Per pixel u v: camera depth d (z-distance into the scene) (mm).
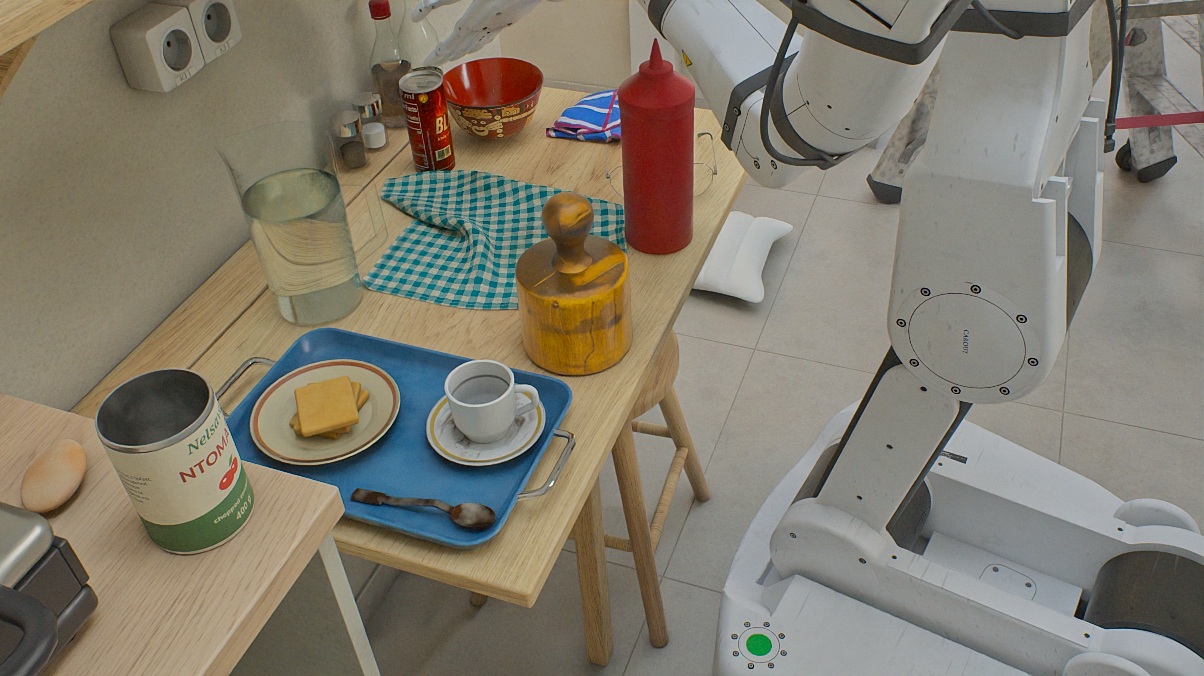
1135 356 2113
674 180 1128
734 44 891
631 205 1162
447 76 1387
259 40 1201
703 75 919
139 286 1099
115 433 707
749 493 1893
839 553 1252
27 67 919
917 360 1022
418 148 1309
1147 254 2363
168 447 666
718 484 1913
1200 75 2974
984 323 956
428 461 961
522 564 873
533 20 2888
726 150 1352
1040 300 912
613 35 2830
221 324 1130
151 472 674
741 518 1851
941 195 903
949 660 1198
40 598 633
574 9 2822
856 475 1210
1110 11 903
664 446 1990
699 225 1229
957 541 1372
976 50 862
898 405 1114
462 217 1231
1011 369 970
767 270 2385
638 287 1146
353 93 1399
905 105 760
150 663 665
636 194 1146
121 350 1093
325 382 998
